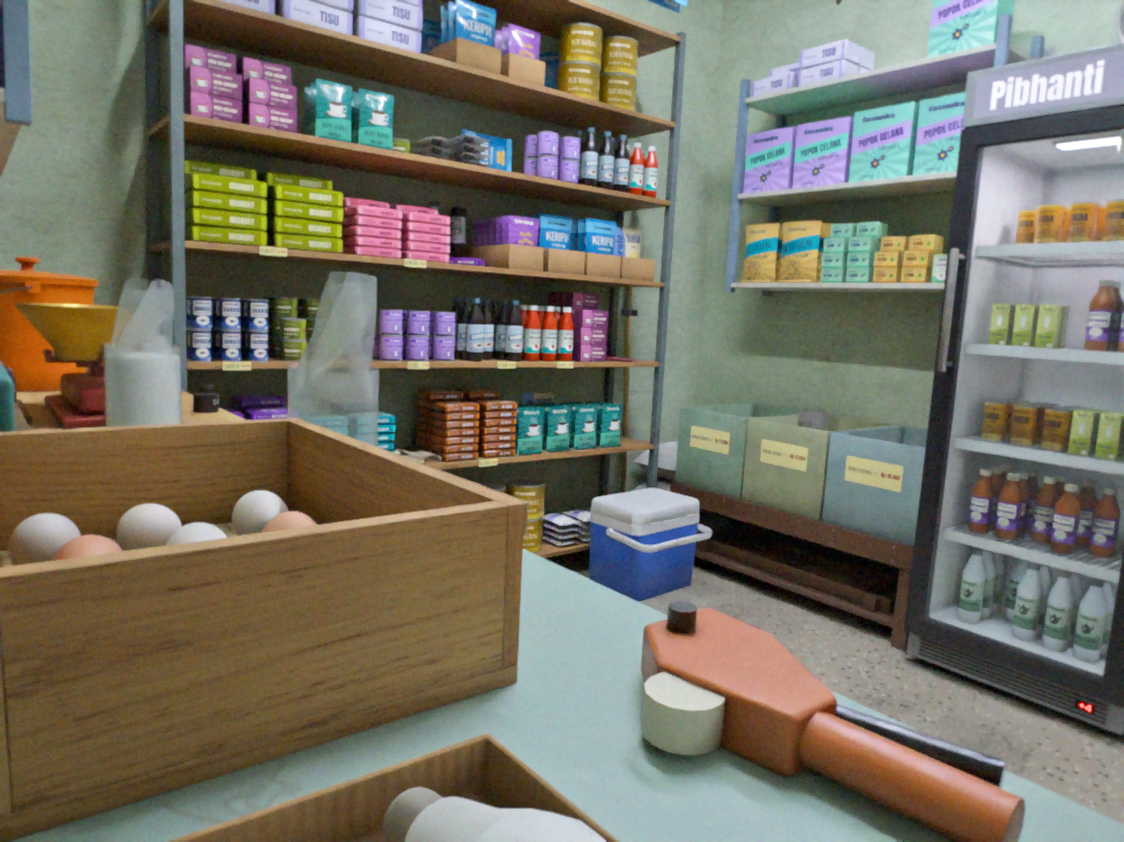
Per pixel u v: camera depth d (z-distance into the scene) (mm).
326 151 2296
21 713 299
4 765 298
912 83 2763
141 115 2198
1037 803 362
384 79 2567
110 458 616
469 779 345
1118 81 1851
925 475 2278
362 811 313
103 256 2191
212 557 337
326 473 638
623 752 390
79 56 2087
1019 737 1967
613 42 2844
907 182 2637
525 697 442
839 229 2889
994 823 308
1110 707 1953
